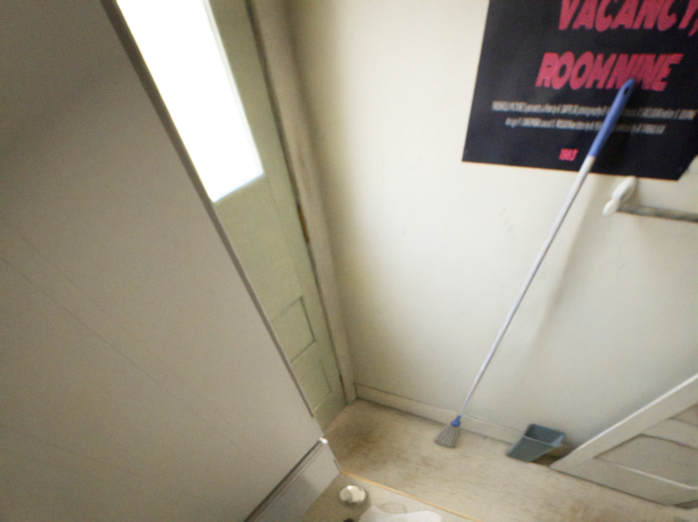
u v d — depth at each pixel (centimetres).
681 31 46.5
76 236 21.9
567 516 154.3
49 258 21.4
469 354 124.5
